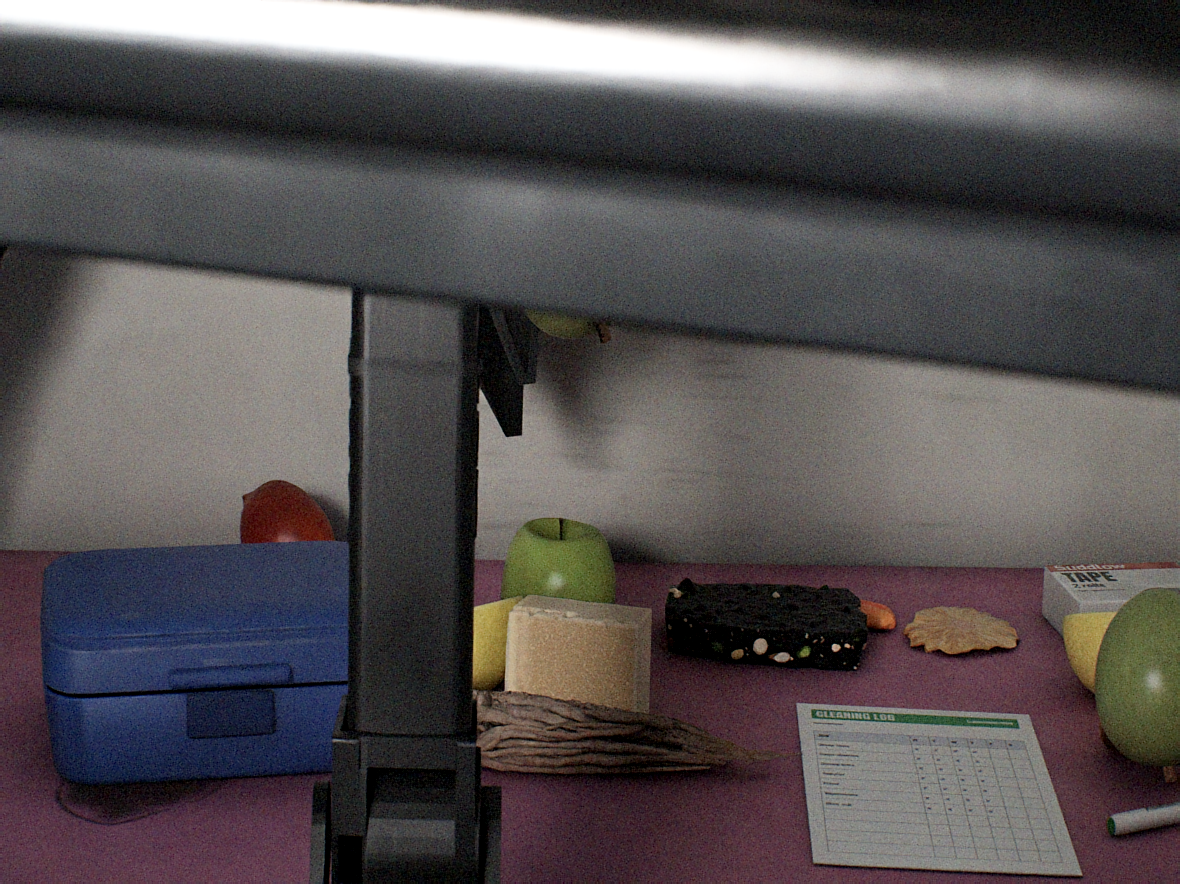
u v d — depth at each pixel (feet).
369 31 0.740
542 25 0.722
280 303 5.497
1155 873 4.191
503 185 0.749
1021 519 5.698
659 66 0.711
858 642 5.026
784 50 0.699
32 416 5.507
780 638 5.025
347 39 0.742
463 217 0.755
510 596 4.975
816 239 0.719
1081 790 4.513
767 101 0.702
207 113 0.771
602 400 5.584
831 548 5.682
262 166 0.775
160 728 4.352
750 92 0.703
